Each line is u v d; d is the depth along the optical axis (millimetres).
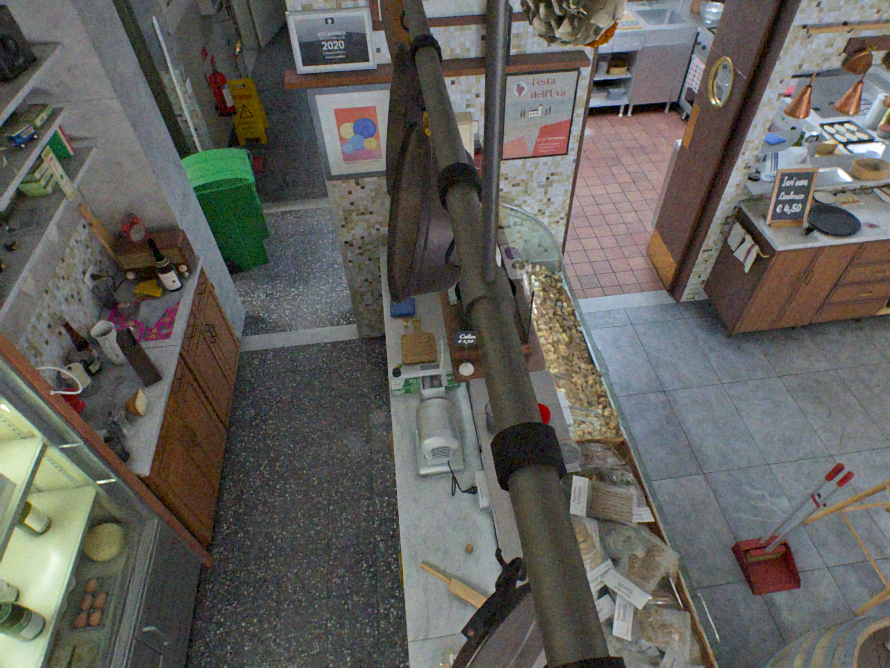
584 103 2879
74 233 2748
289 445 3384
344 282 4352
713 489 3166
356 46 2481
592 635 228
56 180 2372
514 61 2590
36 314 2398
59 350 2528
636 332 3972
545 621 236
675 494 3149
